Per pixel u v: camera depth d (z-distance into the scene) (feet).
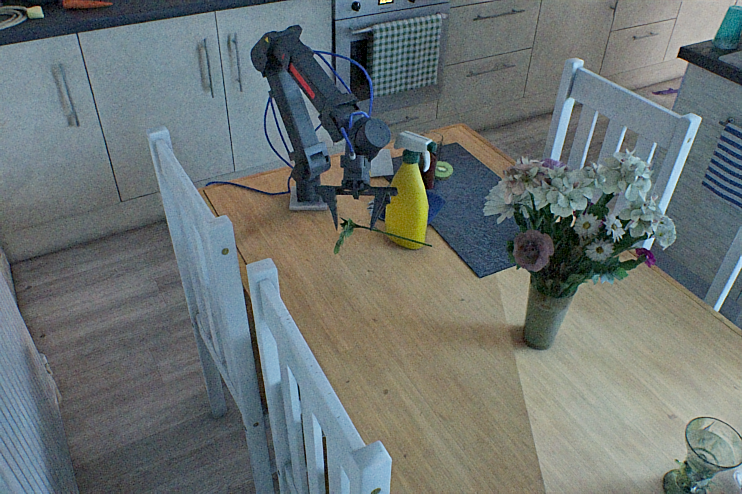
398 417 3.475
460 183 5.362
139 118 7.877
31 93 7.039
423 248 4.667
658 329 4.070
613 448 3.351
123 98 7.627
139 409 6.371
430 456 3.286
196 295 4.971
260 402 4.526
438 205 5.013
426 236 4.784
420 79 9.474
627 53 12.211
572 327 4.064
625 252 4.702
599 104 5.436
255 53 4.536
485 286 4.354
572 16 10.844
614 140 5.421
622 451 3.337
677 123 4.832
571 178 3.005
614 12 11.159
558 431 3.429
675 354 3.900
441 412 3.510
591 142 11.127
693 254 7.506
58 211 8.005
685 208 7.412
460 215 4.991
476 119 11.096
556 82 11.605
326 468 4.276
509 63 10.700
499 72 10.698
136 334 7.184
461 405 3.551
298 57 4.328
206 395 6.540
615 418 3.506
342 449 2.570
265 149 9.128
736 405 3.595
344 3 8.363
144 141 8.086
